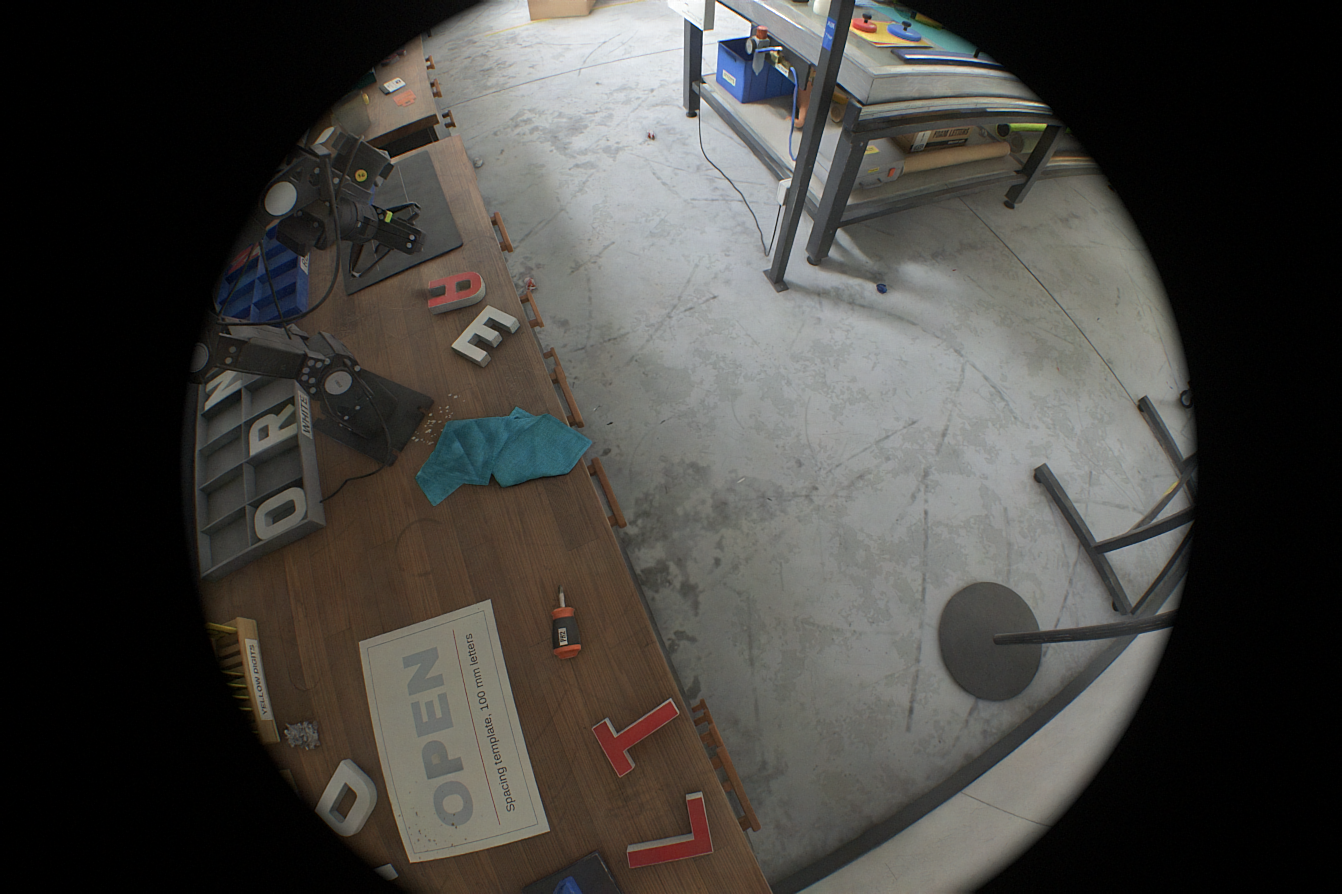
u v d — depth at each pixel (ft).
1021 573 4.933
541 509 2.086
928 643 4.646
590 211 6.965
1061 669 4.519
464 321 2.487
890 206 6.156
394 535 2.023
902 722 4.349
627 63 8.921
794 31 4.280
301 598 1.895
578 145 7.661
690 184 7.252
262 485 2.082
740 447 5.464
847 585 4.871
